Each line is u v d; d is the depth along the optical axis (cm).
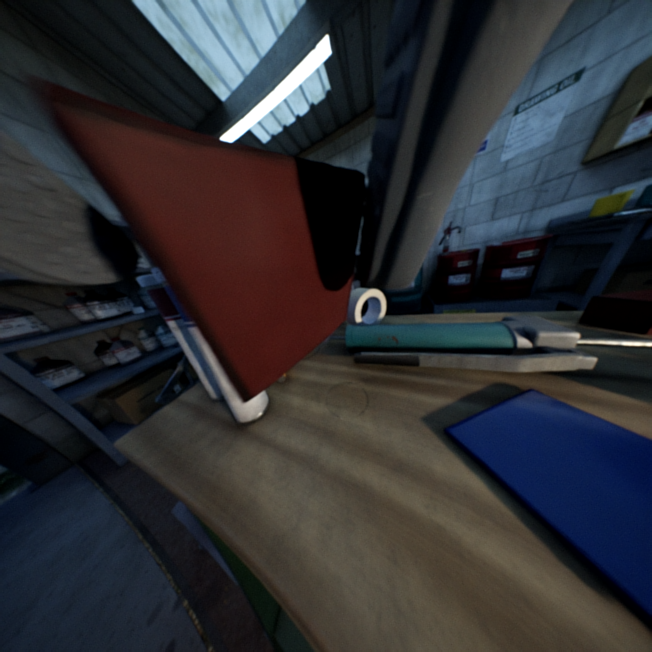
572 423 17.5
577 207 178.6
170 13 130.7
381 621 11.0
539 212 186.1
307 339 5.2
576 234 170.0
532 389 21.0
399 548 12.7
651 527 12.8
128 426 134.4
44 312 122.3
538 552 12.3
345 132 219.8
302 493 16.0
